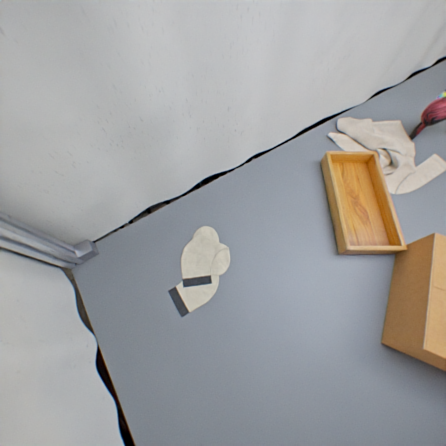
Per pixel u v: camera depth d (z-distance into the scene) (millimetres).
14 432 300
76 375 462
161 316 573
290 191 708
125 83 362
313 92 661
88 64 322
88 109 373
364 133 746
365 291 595
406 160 706
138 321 569
